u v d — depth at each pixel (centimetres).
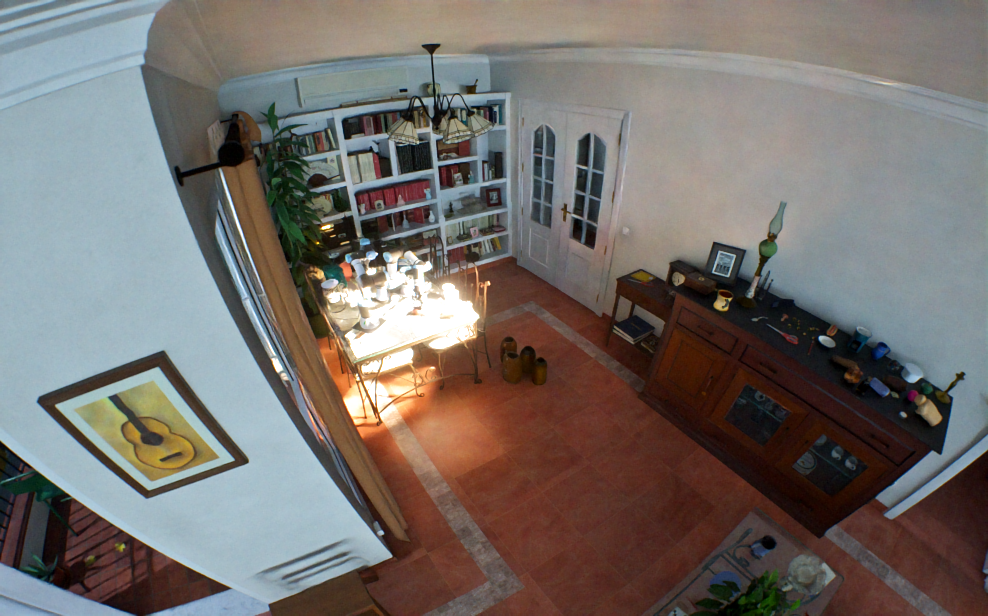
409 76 338.5
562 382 311.4
